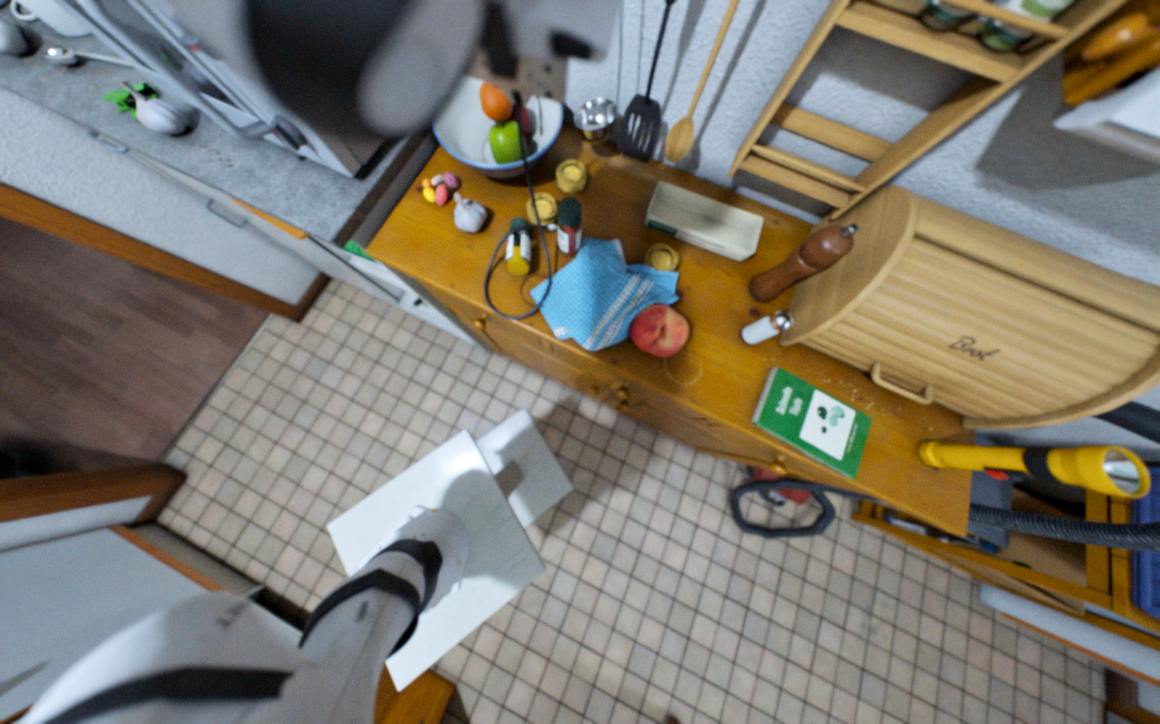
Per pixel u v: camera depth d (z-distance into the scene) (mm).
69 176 699
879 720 1056
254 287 1138
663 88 457
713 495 1223
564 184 519
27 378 1255
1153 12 215
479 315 646
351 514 537
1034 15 247
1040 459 329
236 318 1346
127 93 485
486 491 553
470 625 502
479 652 1070
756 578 1153
